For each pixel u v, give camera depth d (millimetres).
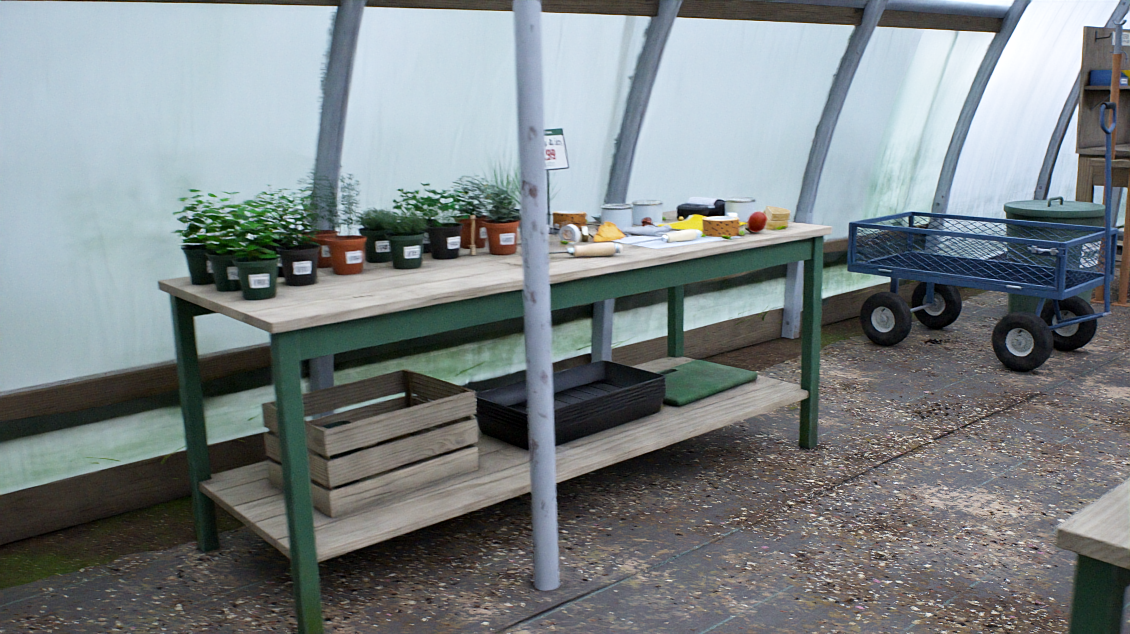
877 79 4641
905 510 2881
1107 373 4155
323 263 2711
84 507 2900
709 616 2335
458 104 3242
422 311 2339
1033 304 5009
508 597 2447
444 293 2337
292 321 2104
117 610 2414
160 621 2361
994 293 5785
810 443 3389
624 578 2535
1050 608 2309
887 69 4647
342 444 2428
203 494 2696
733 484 3111
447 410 2632
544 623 2328
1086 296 4969
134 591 2509
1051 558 2554
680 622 2312
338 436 2417
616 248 2761
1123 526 1114
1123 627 2212
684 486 3107
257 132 2853
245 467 2785
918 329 4988
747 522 2833
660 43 3559
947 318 4915
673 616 2340
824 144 4533
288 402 2145
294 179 3003
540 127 2243
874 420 3661
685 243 2964
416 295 2311
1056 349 4547
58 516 2856
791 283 4792
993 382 4076
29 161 2494
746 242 2995
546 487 2418
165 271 2864
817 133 4549
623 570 2571
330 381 3270
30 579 2573
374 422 2482
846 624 2279
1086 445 3340
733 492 3048
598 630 2288
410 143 3203
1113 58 5218
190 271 2514
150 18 2488
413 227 2649
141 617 2380
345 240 2661
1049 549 2604
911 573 2506
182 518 2933
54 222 2607
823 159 4582
